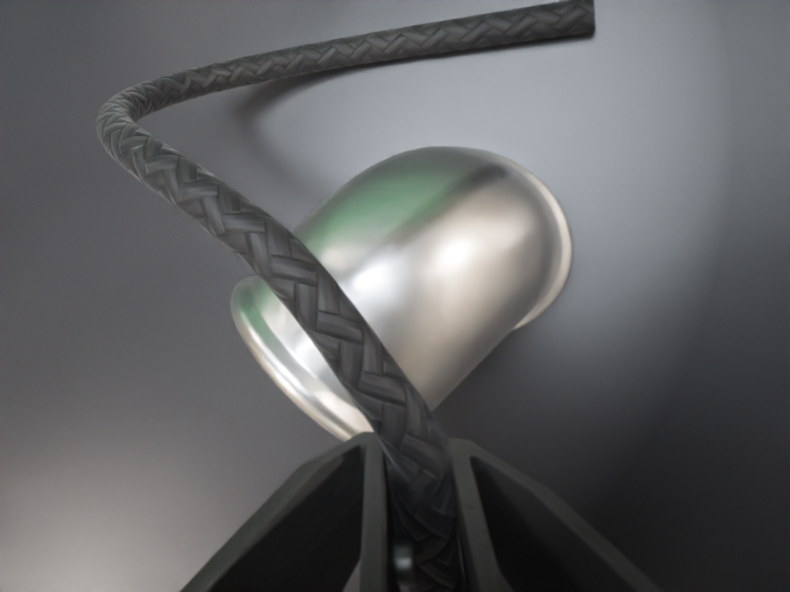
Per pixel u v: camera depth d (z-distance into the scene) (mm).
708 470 138
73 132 241
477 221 124
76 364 226
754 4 144
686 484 139
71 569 216
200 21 218
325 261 127
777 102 140
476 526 78
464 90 171
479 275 121
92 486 216
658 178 148
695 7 149
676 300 144
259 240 98
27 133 254
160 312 211
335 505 98
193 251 207
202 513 194
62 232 238
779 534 132
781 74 140
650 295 146
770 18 142
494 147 165
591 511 147
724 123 144
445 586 96
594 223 153
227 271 200
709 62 146
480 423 159
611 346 148
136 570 203
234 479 190
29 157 252
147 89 165
